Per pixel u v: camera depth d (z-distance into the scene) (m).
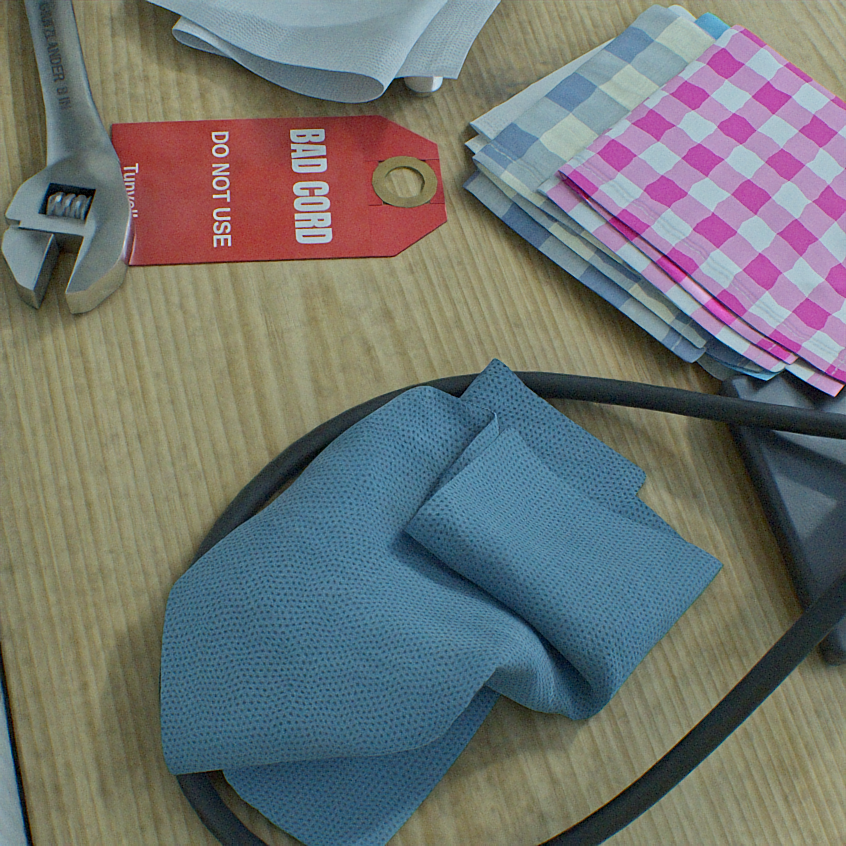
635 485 0.475
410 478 0.455
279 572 0.421
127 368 0.483
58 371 0.480
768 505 0.468
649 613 0.434
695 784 0.427
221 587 0.422
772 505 0.465
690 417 0.492
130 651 0.433
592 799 0.422
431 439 0.463
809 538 0.457
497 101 0.557
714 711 0.378
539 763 0.427
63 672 0.428
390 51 0.526
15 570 0.443
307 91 0.547
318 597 0.415
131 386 0.480
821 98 0.549
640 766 0.428
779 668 0.366
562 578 0.430
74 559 0.447
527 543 0.438
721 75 0.551
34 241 0.489
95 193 0.501
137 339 0.489
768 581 0.463
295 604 0.414
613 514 0.466
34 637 0.432
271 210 0.520
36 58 0.540
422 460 0.460
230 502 0.461
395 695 0.393
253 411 0.479
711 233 0.512
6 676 0.426
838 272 0.516
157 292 0.499
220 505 0.460
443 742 0.425
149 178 0.523
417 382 0.490
